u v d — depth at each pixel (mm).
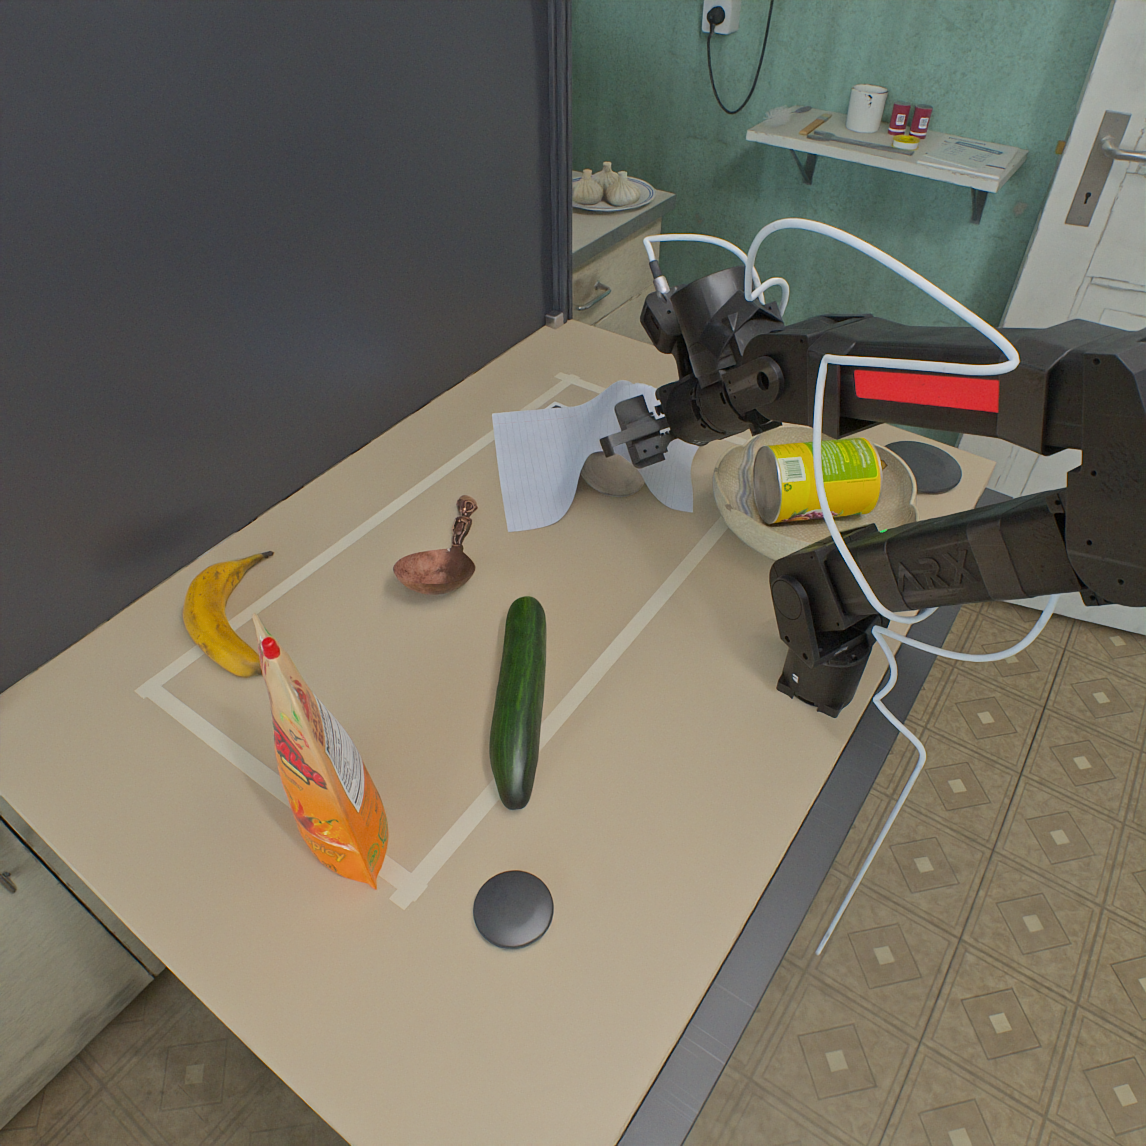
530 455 917
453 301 959
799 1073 1231
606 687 684
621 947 530
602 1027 494
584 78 2018
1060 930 1380
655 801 607
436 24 771
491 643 719
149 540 746
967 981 1324
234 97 639
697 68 1843
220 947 530
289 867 571
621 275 1564
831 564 573
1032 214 1617
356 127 747
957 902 1422
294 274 760
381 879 564
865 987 1322
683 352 678
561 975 517
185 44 589
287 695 446
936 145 1553
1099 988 1307
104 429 666
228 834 589
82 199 577
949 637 1870
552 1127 455
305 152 714
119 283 626
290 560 798
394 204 824
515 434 946
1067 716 1706
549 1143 450
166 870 568
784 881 564
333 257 789
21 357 587
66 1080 1221
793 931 538
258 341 757
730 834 587
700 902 551
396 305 886
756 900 552
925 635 725
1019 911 1406
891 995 1312
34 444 622
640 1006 503
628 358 1070
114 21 543
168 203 632
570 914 546
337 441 896
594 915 545
